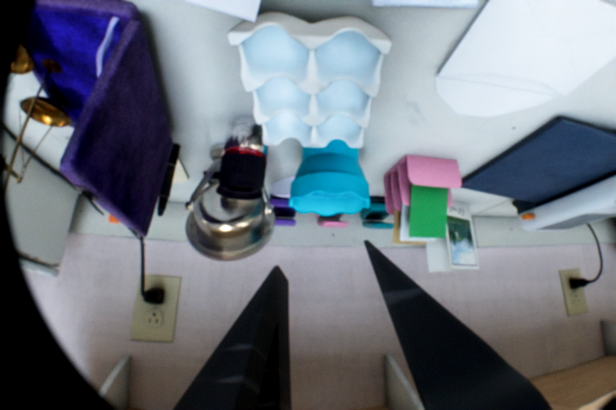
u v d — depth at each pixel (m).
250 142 0.313
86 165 0.159
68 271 0.522
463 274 0.731
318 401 0.545
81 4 0.180
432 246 0.655
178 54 0.246
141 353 0.503
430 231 0.438
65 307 0.492
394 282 0.087
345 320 0.624
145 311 0.533
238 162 0.301
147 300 0.510
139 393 0.470
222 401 0.065
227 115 0.334
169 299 0.553
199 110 0.323
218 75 0.273
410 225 0.430
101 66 0.180
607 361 0.651
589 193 0.465
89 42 0.212
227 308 0.578
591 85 0.296
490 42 0.238
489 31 0.228
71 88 0.259
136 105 0.219
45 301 0.480
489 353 0.061
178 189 0.551
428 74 0.281
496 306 0.716
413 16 0.221
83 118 0.155
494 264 0.763
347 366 0.586
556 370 0.678
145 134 0.251
